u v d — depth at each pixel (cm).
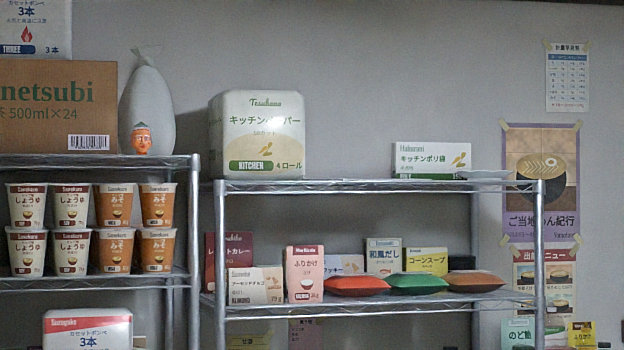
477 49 322.2
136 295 294.3
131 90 265.8
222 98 269.9
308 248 266.5
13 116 250.7
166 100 267.3
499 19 324.2
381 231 313.6
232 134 269.3
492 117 323.4
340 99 310.5
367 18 312.9
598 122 333.1
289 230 306.1
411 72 316.5
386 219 314.0
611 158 334.2
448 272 311.0
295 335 306.2
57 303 288.6
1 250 284.8
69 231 246.6
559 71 329.4
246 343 302.3
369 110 312.9
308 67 308.0
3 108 250.2
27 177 286.7
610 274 333.8
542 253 279.2
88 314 251.3
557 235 328.8
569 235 329.9
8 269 285.2
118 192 250.1
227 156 269.1
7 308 285.1
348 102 311.1
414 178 291.9
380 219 313.5
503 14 324.6
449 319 319.2
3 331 284.8
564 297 329.3
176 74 297.7
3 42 260.2
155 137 264.7
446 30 319.6
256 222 303.5
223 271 256.5
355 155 311.6
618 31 335.2
